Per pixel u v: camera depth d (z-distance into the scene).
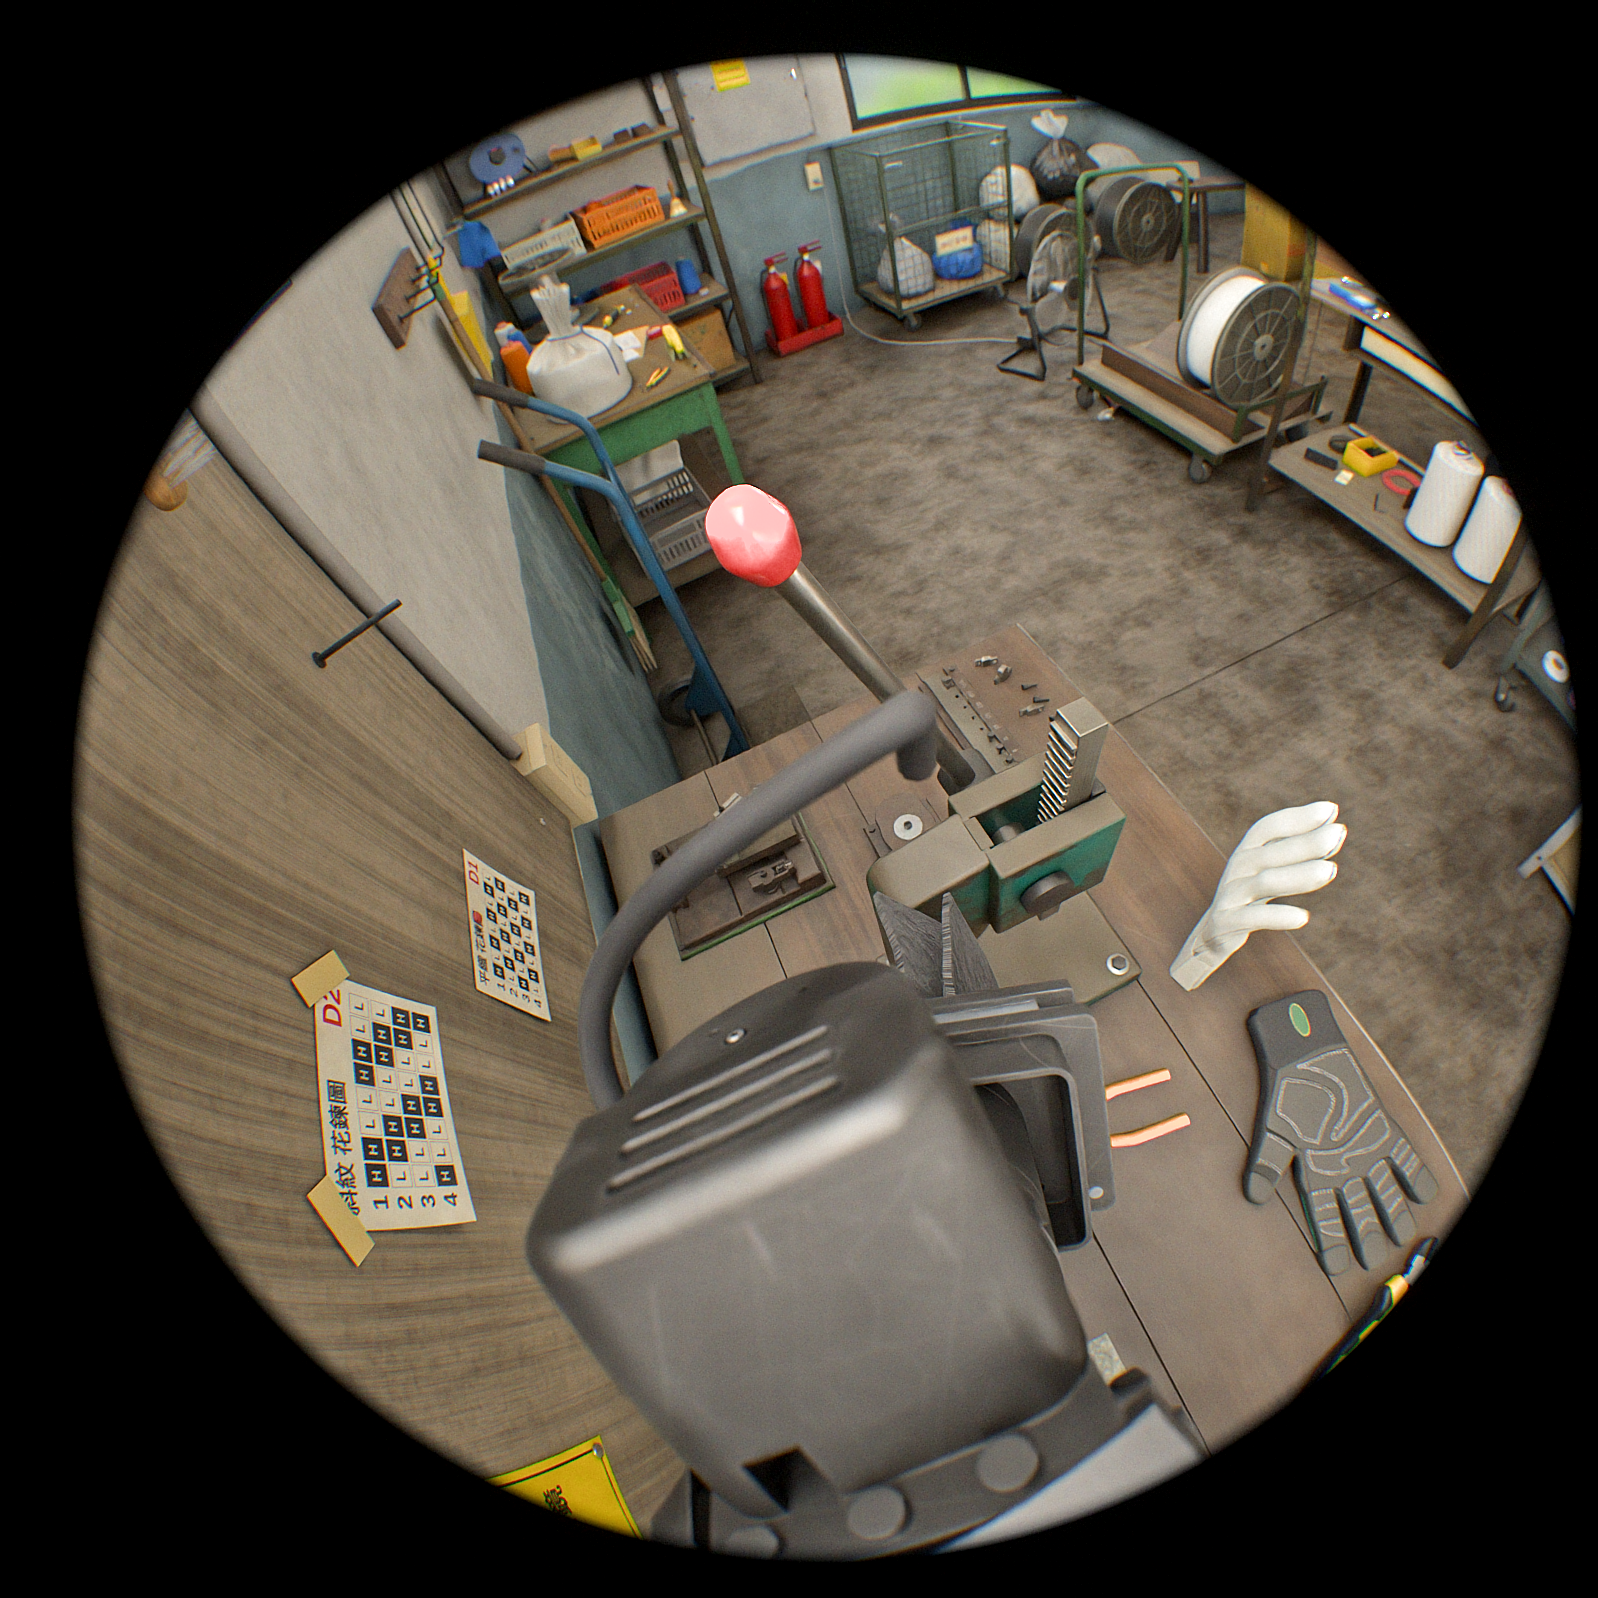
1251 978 0.639
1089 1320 0.520
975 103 2.911
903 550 2.398
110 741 0.212
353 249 0.871
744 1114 0.075
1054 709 0.860
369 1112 0.275
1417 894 1.410
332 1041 0.274
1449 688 1.659
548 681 1.050
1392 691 1.696
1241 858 0.535
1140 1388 0.068
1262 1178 0.524
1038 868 0.400
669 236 3.006
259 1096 0.223
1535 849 1.376
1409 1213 0.475
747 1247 0.065
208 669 0.289
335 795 0.357
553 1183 0.077
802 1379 0.067
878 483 2.653
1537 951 1.259
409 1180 0.276
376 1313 0.220
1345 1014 0.600
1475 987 1.271
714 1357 0.066
